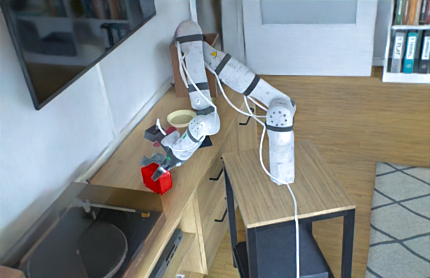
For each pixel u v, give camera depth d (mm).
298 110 3709
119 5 2108
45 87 1700
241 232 2656
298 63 4131
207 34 2597
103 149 2208
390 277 2318
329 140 3334
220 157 2270
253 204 1827
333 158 3156
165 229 1794
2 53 1593
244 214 1785
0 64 1588
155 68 2630
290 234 2253
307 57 4086
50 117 1840
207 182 2126
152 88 2617
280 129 1784
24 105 1705
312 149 2096
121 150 2268
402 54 4108
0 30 1578
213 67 1767
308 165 2003
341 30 3908
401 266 2368
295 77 4181
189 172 2078
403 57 4118
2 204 1653
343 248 1906
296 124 3543
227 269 2446
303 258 2126
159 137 1843
